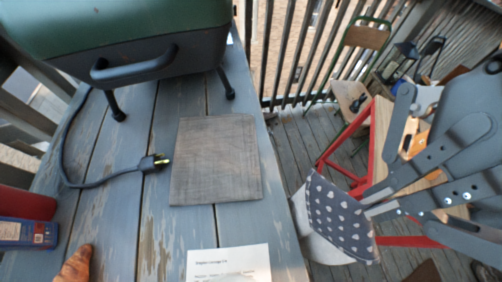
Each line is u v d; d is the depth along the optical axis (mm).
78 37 135
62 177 211
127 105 302
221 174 242
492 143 53
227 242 201
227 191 228
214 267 185
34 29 114
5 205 133
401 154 103
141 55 183
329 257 194
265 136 288
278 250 201
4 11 97
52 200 192
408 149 105
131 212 206
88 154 242
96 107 295
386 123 500
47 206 181
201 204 222
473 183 58
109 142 257
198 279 176
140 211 211
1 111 195
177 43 185
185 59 213
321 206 165
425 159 79
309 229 209
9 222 126
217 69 268
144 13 142
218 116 299
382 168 410
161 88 332
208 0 152
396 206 100
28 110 234
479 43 1251
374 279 826
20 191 154
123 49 166
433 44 995
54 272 156
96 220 194
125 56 176
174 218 209
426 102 85
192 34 180
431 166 76
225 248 197
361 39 820
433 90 80
